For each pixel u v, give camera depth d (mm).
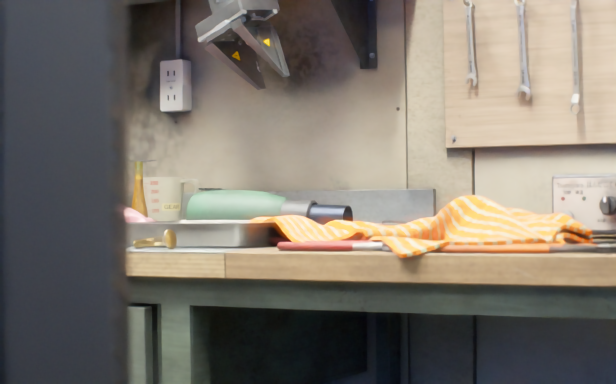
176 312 1399
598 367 1753
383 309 1276
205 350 1417
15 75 555
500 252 1205
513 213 1435
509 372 1818
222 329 1532
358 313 1868
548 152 1789
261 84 1718
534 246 1190
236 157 2044
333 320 1795
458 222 1415
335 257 1280
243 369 1574
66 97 552
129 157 2149
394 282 1248
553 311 1188
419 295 1256
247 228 1421
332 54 1958
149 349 1413
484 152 1837
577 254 1166
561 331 1780
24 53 554
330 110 1960
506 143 1802
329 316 1784
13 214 555
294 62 1991
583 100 1746
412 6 1888
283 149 2001
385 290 1274
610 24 1726
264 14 1682
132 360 1414
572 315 1179
